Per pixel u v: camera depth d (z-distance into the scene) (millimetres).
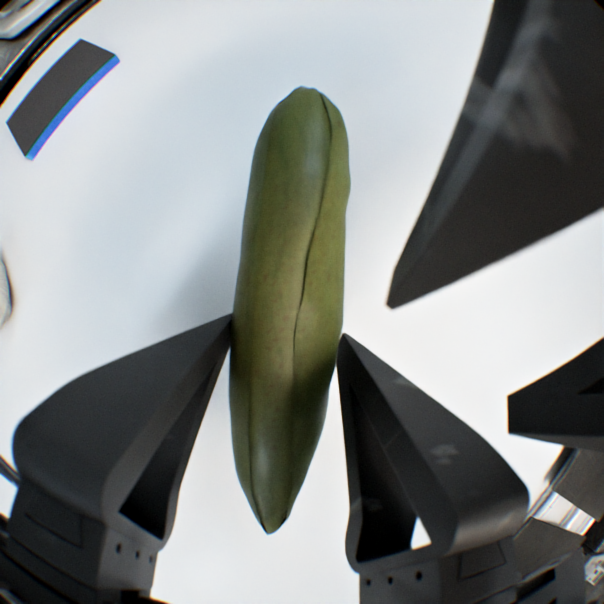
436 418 59
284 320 82
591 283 204
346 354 95
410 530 64
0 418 168
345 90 179
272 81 175
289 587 195
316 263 83
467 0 181
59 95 147
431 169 186
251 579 192
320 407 89
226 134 176
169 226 176
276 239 81
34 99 144
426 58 182
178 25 165
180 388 57
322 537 193
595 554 319
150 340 178
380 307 187
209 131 175
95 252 173
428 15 180
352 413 83
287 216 81
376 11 176
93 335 175
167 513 57
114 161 170
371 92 181
